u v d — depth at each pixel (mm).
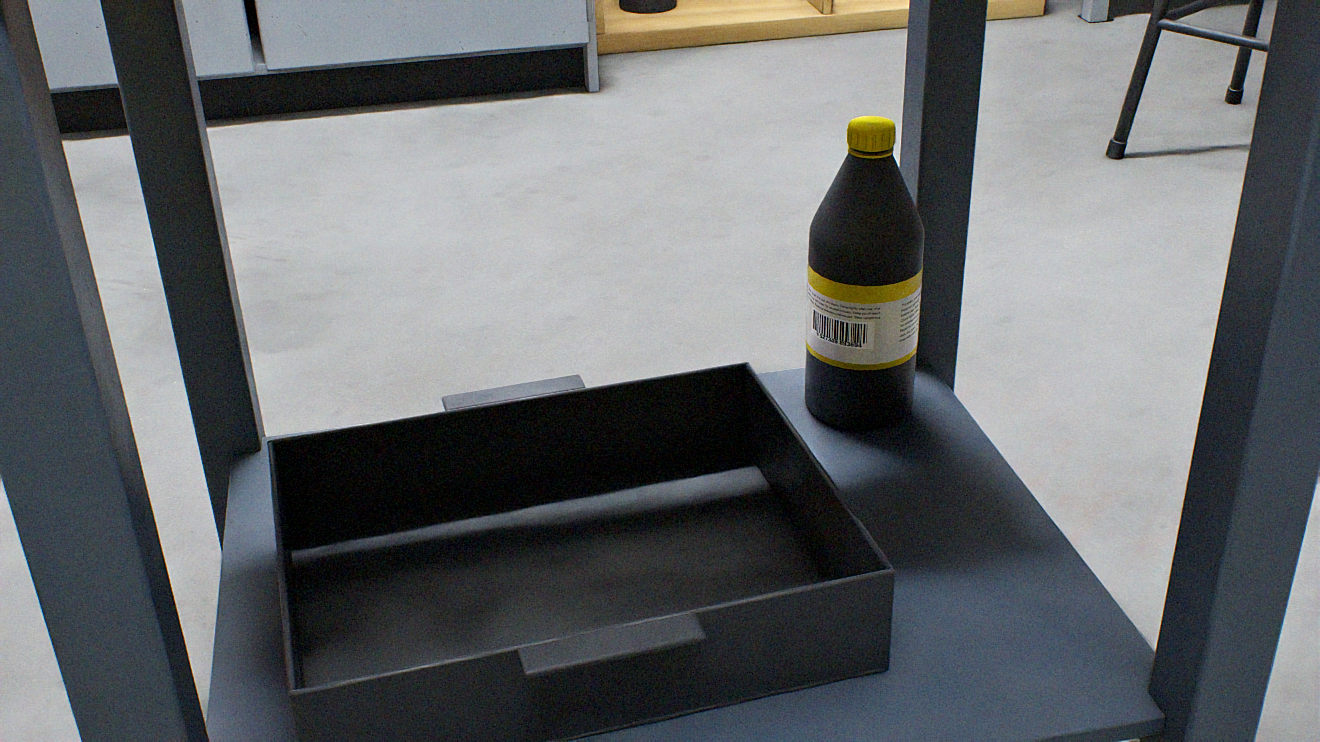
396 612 905
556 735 802
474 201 2037
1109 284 1754
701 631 772
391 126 2320
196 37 2245
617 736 810
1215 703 782
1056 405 1509
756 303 1734
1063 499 1359
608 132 2269
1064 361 1590
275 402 1558
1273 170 650
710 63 2566
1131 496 1361
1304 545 1287
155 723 641
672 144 2215
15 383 550
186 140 959
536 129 2290
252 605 921
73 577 596
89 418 563
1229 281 695
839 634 825
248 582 942
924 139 1073
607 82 2488
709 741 804
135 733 641
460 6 2307
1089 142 2175
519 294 1773
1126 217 1928
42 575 593
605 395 1008
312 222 1986
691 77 2500
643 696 806
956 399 1122
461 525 985
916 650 867
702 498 1006
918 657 861
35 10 2177
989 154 2143
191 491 1410
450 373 1603
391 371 1611
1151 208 1952
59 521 582
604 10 2742
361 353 1650
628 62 2584
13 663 1193
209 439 1069
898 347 1053
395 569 944
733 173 2103
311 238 1938
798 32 2682
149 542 620
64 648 612
